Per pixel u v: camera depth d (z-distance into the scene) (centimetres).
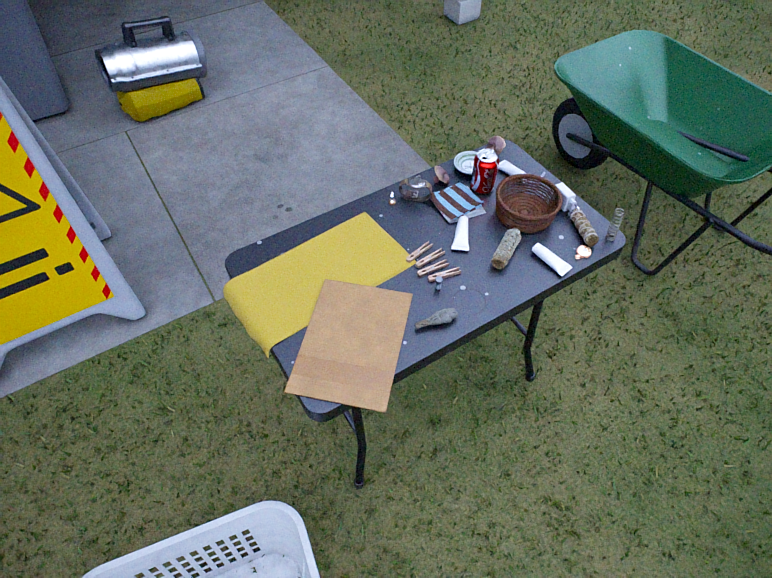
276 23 347.3
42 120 283.5
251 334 121.2
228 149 269.9
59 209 171.8
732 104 212.4
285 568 155.3
